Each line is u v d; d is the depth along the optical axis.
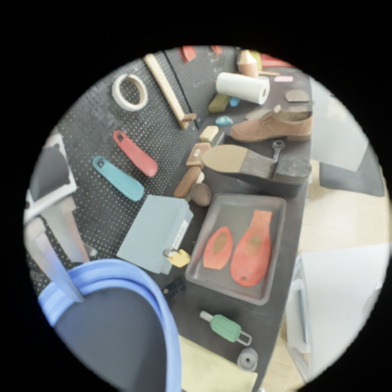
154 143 0.486
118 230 0.443
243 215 0.426
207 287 0.344
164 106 0.482
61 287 0.134
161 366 0.102
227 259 0.380
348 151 1.005
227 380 0.280
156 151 0.501
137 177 0.461
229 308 0.343
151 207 0.450
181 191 0.491
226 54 0.724
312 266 0.444
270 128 0.484
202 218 0.470
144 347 0.113
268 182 0.382
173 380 0.074
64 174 0.102
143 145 0.452
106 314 0.138
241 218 0.424
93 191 0.356
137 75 0.365
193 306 0.369
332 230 1.101
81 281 0.157
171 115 0.519
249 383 0.266
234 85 0.606
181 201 0.423
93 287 0.158
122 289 0.157
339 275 0.409
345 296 0.382
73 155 0.298
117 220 0.431
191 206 0.503
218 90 0.666
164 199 0.447
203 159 0.425
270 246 0.361
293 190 0.375
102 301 0.150
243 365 0.265
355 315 0.351
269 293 0.300
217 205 0.455
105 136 0.349
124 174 0.407
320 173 1.319
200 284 0.351
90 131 0.315
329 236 1.092
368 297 0.354
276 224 0.385
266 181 0.381
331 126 0.942
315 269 0.438
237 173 0.377
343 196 1.173
